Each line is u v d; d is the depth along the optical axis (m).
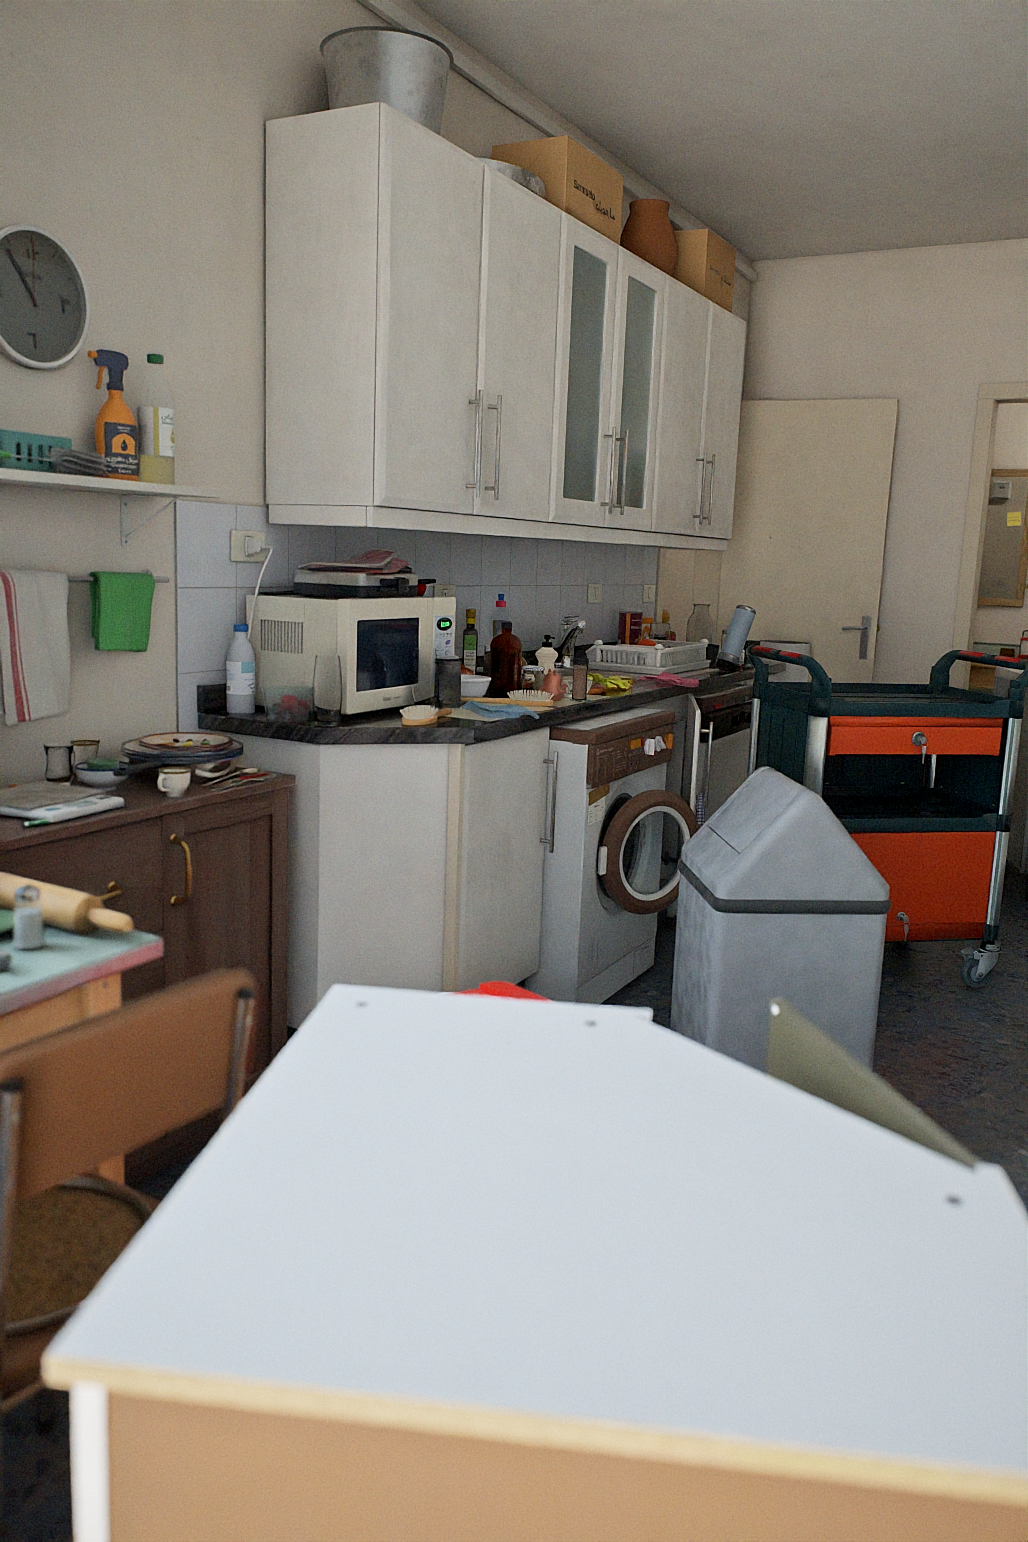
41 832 2.088
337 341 2.863
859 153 4.413
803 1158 1.036
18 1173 1.159
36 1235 1.457
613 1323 0.803
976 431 5.637
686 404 4.518
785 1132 1.082
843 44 3.503
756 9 3.304
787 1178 1.001
